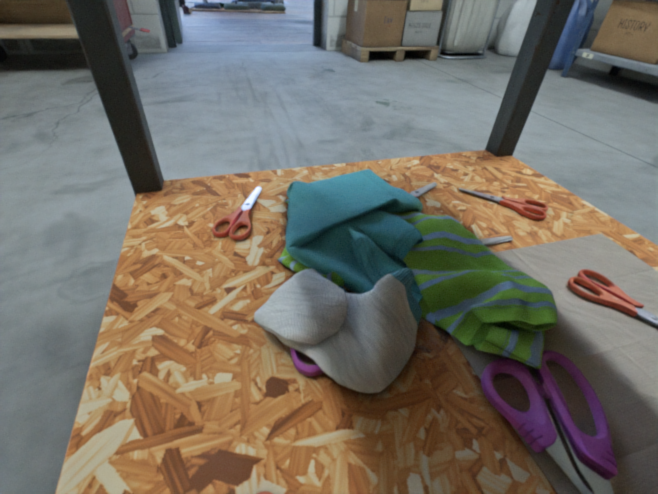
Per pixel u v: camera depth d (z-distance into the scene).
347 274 0.364
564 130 1.441
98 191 0.935
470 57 2.571
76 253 0.736
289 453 0.248
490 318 0.319
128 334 0.323
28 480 0.415
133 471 0.236
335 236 0.411
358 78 2.010
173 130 1.292
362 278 0.370
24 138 1.189
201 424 0.262
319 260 0.374
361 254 0.389
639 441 0.262
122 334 0.322
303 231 0.406
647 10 1.805
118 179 0.990
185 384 0.286
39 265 0.704
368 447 0.253
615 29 1.958
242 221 0.458
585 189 1.041
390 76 2.076
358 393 0.286
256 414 0.269
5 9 1.917
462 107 1.642
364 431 0.262
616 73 2.313
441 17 2.354
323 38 2.686
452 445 0.257
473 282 0.350
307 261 0.373
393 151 1.212
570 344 0.330
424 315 0.350
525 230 0.478
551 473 0.243
